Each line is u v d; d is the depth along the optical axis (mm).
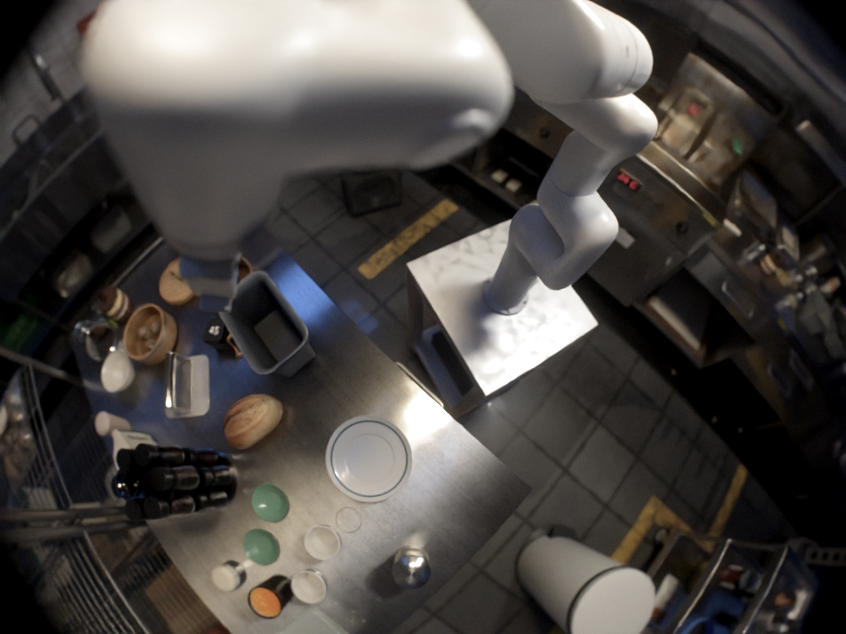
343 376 708
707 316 1521
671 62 1131
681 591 989
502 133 1598
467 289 863
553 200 490
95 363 651
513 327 830
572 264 514
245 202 107
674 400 1539
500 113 116
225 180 83
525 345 814
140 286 754
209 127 58
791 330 856
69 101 951
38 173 902
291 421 660
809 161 866
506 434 1443
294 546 557
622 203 1197
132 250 1694
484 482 639
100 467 1161
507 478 644
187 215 96
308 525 578
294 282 787
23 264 910
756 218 1021
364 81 76
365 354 730
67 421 1214
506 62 190
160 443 603
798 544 937
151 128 50
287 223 1814
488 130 120
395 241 1800
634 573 714
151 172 67
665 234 1130
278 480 609
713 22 859
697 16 896
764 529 1213
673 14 979
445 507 615
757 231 1022
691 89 1002
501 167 1810
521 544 1248
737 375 1617
